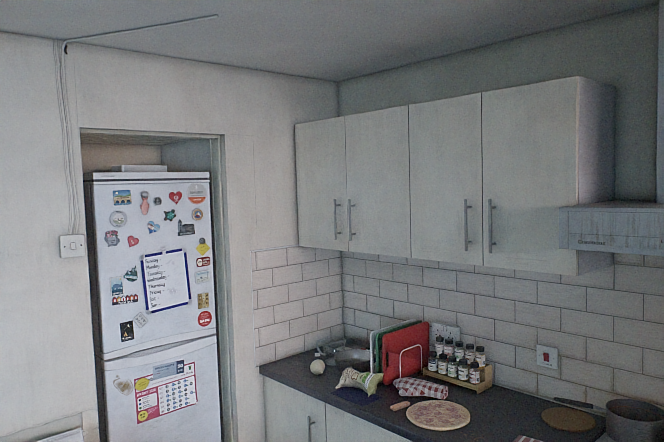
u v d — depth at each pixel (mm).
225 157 2490
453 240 2057
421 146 2141
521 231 1840
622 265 1911
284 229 2744
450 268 2477
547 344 2142
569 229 1574
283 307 2759
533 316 2179
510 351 2270
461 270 2433
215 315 2675
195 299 2494
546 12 1831
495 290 2306
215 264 2619
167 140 2719
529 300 2189
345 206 2505
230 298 2549
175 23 1805
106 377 2225
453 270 2468
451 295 2481
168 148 2945
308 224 2725
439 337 2474
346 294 3031
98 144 2788
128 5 1636
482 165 1944
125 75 2156
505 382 2299
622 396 1942
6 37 1866
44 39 1946
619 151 1895
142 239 2309
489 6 1749
